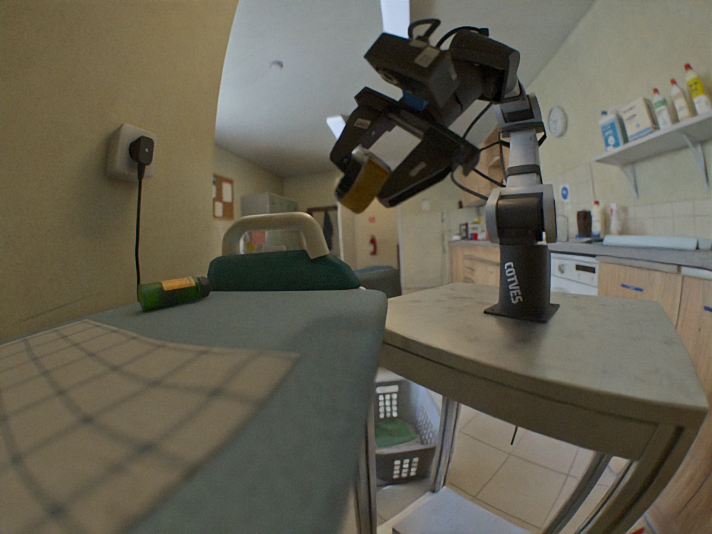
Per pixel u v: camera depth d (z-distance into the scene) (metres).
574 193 1.472
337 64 1.705
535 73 1.513
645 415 0.072
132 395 0.081
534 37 1.070
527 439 0.866
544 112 1.626
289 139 3.248
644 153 0.646
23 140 0.097
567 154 1.467
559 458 0.676
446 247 4.213
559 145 1.546
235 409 0.085
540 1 0.708
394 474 0.777
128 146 0.263
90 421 0.054
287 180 5.160
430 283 4.899
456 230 4.141
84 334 0.144
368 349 0.153
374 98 0.229
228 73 1.576
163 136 0.366
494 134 2.363
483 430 1.020
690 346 0.259
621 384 0.101
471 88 0.201
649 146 0.562
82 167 0.210
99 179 0.245
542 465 0.680
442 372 0.227
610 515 0.064
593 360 0.143
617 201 1.011
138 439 0.055
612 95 0.782
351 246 4.729
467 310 0.338
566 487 0.515
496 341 0.222
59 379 0.071
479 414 1.153
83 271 0.228
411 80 0.158
